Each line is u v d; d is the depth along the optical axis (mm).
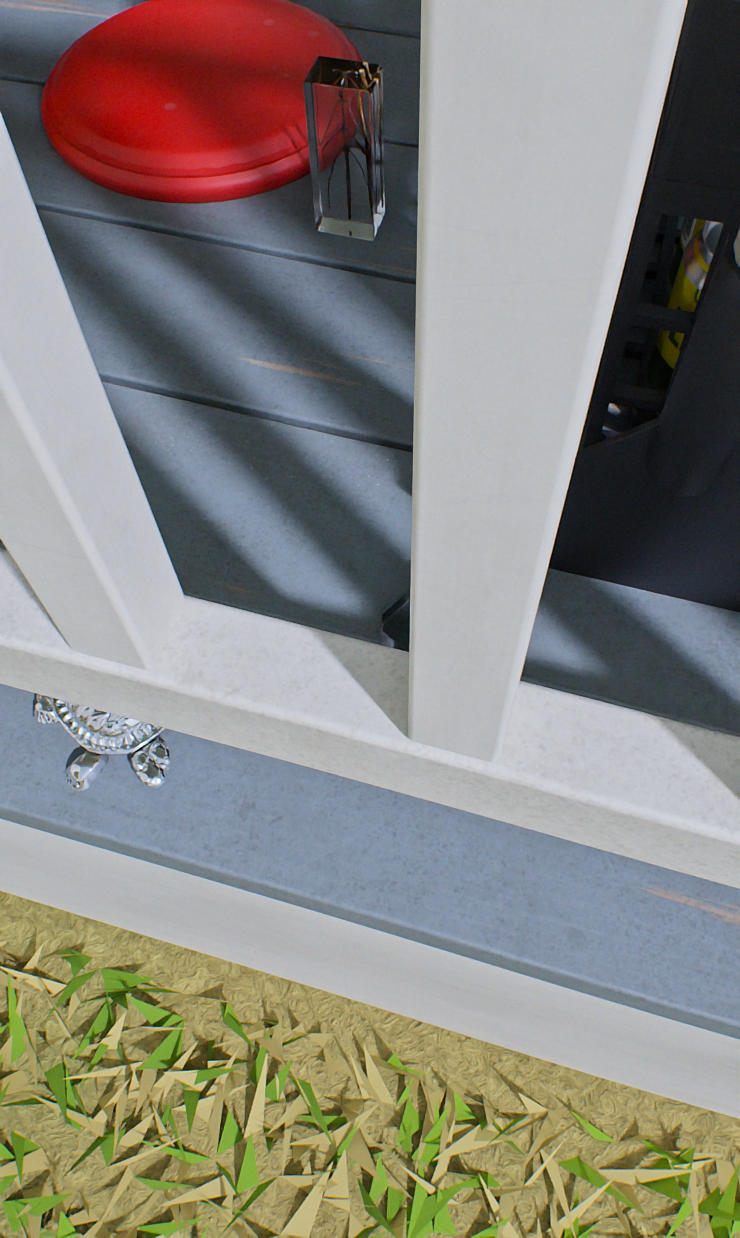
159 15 788
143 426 615
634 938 458
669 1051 580
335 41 769
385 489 589
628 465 442
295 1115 745
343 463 599
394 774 370
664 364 565
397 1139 725
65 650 366
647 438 420
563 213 147
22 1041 770
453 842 481
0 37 831
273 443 607
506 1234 704
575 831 365
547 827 371
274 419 626
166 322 659
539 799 348
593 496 475
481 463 202
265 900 544
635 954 455
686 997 445
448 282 165
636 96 129
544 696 355
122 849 494
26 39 828
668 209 426
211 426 614
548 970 454
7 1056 760
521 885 471
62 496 267
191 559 565
